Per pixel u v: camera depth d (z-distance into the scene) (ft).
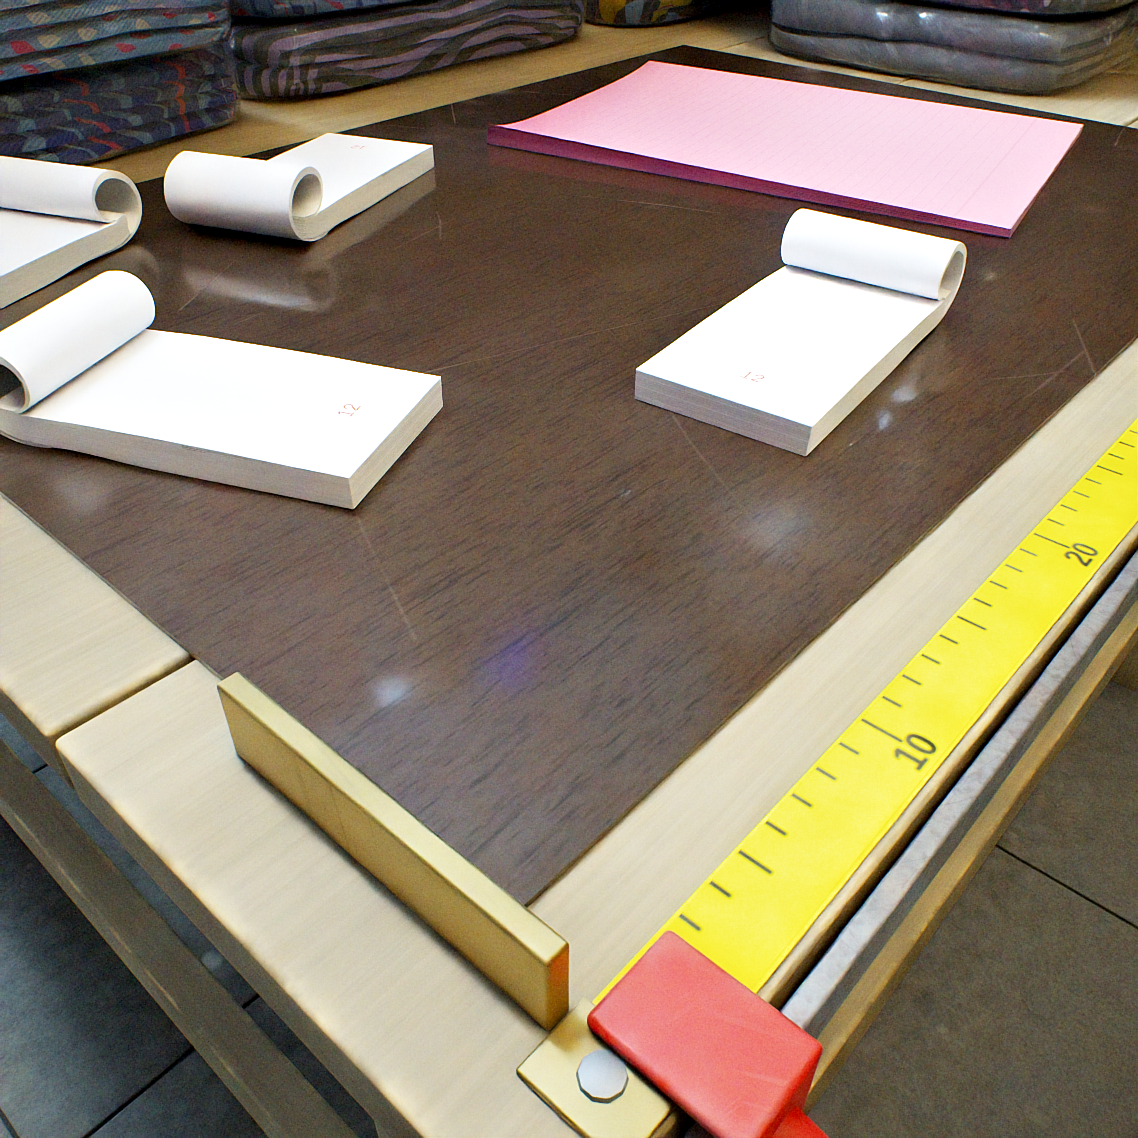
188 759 0.749
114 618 0.872
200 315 1.338
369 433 1.031
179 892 0.698
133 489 1.016
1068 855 2.536
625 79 2.311
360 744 0.753
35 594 0.896
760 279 1.445
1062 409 1.169
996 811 2.109
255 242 1.544
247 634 0.847
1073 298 1.400
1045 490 1.037
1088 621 0.897
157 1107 2.045
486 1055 0.578
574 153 1.873
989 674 0.820
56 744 0.764
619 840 0.695
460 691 0.796
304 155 1.759
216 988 1.792
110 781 0.732
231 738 0.765
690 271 1.467
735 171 1.760
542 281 1.434
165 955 1.841
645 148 1.879
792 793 0.723
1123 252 1.536
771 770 0.744
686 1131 0.586
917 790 0.727
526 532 0.963
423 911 0.635
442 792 0.718
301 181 1.537
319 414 1.058
